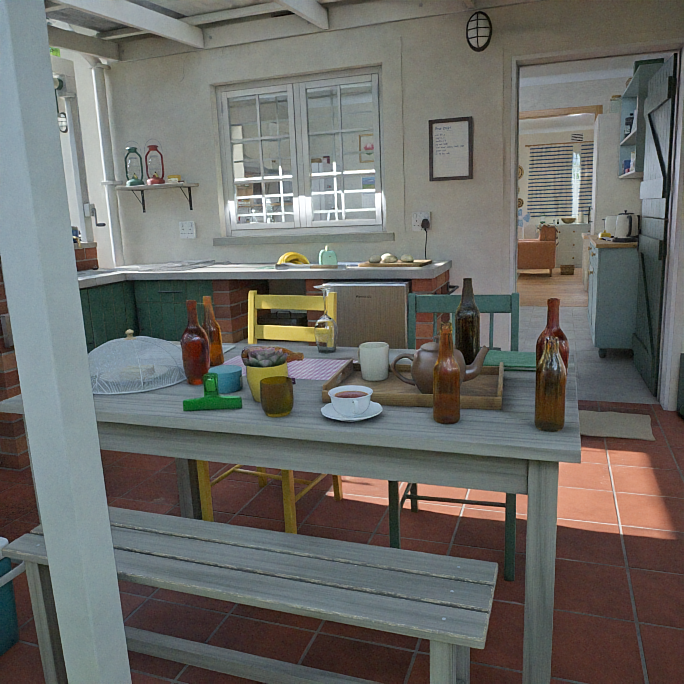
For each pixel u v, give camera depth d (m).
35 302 1.156
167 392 1.725
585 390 4.077
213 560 1.440
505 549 2.025
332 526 2.459
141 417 1.539
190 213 4.406
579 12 3.347
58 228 1.175
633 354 4.965
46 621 1.544
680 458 2.945
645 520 2.392
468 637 1.145
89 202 4.328
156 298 3.986
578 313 6.888
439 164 3.757
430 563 1.390
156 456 3.265
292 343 3.789
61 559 1.278
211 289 3.836
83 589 1.275
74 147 4.232
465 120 3.646
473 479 1.332
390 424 1.391
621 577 2.037
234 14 3.773
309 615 1.254
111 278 3.851
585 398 3.912
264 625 1.880
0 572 1.766
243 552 1.469
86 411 1.260
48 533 1.275
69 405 1.215
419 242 3.904
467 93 3.625
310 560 1.423
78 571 1.269
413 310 2.391
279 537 1.531
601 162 5.852
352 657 1.728
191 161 4.317
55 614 1.568
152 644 1.581
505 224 3.709
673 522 2.367
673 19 3.200
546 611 1.331
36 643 1.836
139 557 1.465
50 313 1.163
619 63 6.312
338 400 1.402
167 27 3.685
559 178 11.688
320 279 3.564
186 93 4.222
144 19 3.480
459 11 3.521
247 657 1.516
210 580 1.361
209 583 1.350
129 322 4.066
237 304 3.888
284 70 3.949
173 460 3.202
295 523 2.305
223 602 2.001
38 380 1.195
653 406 3.702
